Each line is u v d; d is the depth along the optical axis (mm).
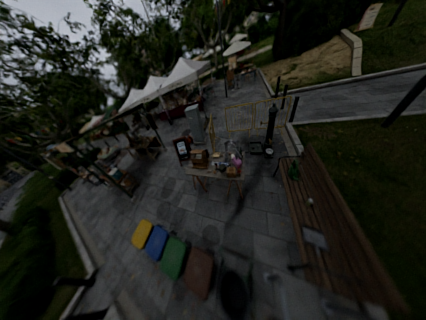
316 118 3052
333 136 2352
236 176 1970
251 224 1993
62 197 6528
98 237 3156
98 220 3686
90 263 2532
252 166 2836
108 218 3563
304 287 1287
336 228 1135
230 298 1343
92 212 4150
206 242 2080
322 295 1195
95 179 5630
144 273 2086
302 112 3452
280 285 951
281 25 6638
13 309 1917
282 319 1200
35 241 3112
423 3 3893
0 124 5564
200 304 1541
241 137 3787
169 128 7045
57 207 5539
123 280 2127
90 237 3274
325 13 5174
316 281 1048
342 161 1962
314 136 2541
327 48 5083
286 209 1921
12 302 1912
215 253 1907
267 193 2244
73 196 5940
